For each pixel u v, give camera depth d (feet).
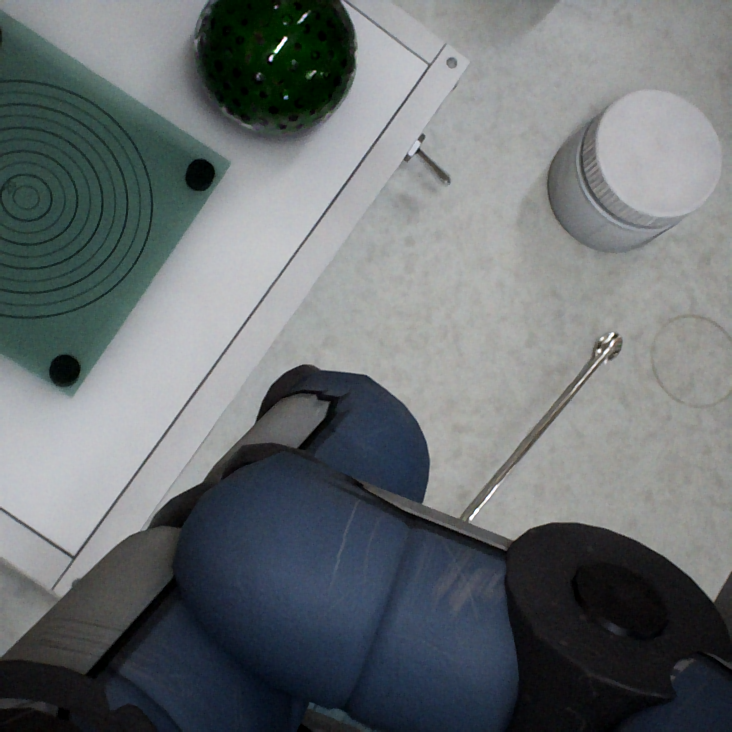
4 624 1.750
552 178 2.086
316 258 1.798
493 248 2.059
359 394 0.388
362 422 0.375
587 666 0.263
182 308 1.732
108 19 1.799
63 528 1.630
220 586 0.277
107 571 0.299
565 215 2.067
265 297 1.767
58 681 0.259
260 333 1.753
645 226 1.979
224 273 1.758
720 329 2.128
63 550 1.632
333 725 0.336
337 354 1.953
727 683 0.268
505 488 1.972
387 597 0.275
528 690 0.272
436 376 1.985
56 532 1.627
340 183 1.831
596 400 2.044
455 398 1.985
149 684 0.267
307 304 1.959
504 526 1.958
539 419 2.012
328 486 0.288
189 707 0.268
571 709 0.267
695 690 0.265
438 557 0.280
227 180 1.790
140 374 1.698
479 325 2.023
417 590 0.274
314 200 1.816
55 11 1.782
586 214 2.017
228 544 0.278
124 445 1.672
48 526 1.626
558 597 0.278
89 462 1.656
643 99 1.973
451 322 2.012
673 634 0.280
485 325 2.025
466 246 2.048
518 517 1.967
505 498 1.968
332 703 0.284
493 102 2.118
